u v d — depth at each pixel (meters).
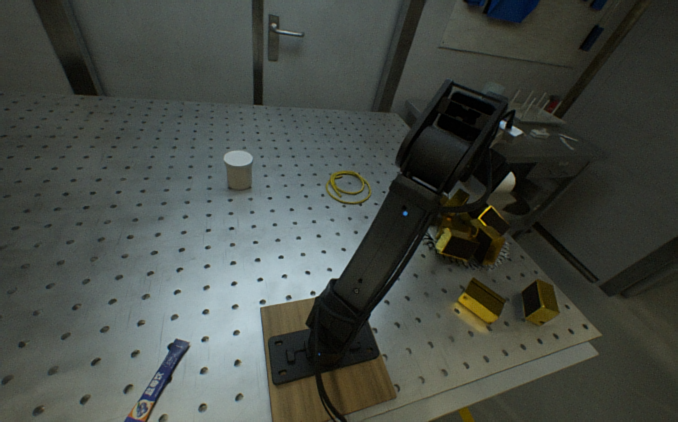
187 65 1.216
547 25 1.514
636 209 1.687
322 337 0.429
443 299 0.632
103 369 0.423
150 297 0.513
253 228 0.693
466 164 0.320
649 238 1.643
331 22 1.263
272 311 0.524
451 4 1.302
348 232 0.728
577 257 2.002
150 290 0.522
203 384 0.433
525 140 1.412
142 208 0.658
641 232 1.673
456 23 1.361
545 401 1.278
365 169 0.962
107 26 1.053
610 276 1.830
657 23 1.548
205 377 0.440
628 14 1.627
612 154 1.774
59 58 1.027
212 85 1.301
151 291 0.521
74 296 0.490
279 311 0.527
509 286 0.698
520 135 0.602
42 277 0.503
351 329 0.386
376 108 1.593
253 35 1.210
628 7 1.596
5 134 0.752
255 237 0.659
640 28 1.612
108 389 0.407
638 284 1.787
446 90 0.344
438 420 1.143
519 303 0.665
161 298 0.515
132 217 0.634
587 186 1.913
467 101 0.381
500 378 0.529
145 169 0.756
